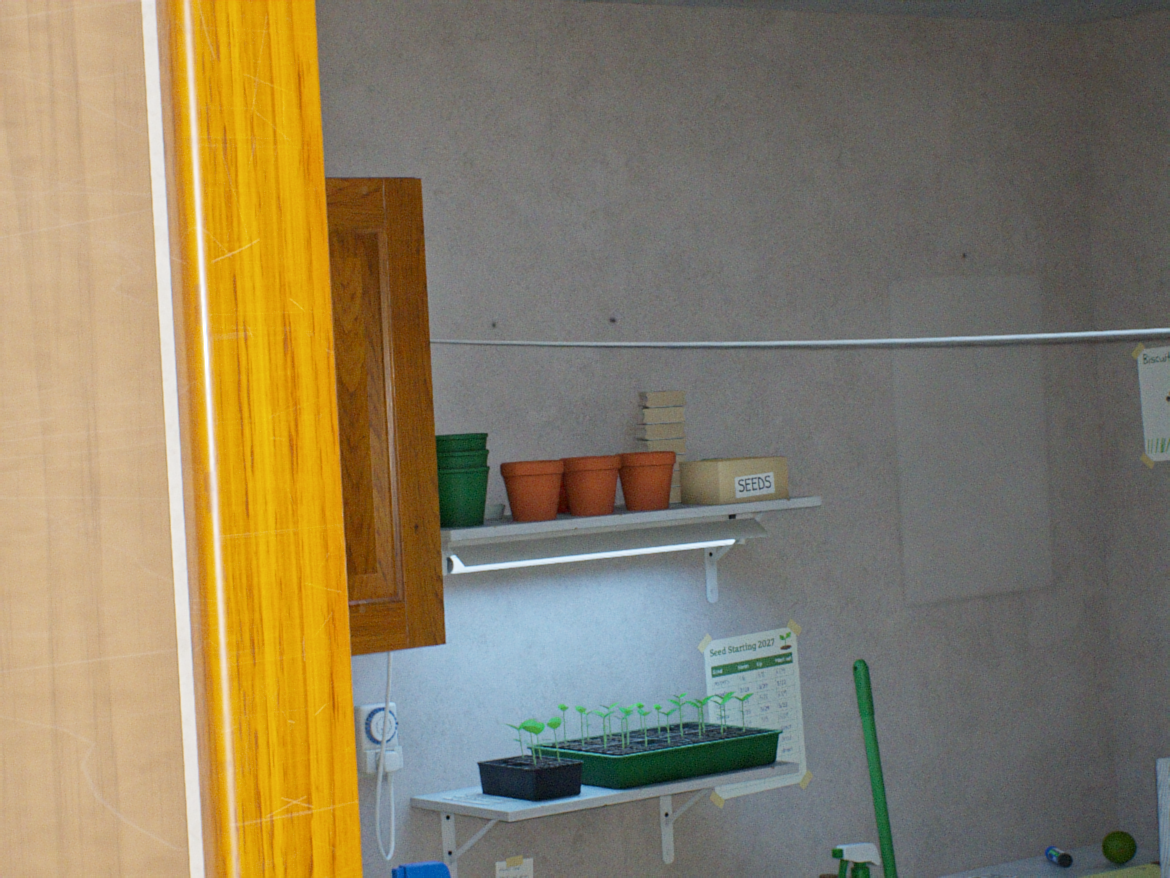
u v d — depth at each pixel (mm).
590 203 4910
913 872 5354
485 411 4770
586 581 4895
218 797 941
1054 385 5602
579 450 4889
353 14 4621
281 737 953
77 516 921
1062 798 5601
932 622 5393
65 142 920
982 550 5476
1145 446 5589
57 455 917
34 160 913
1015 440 5534
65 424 918
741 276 5115
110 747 927
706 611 5056
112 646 928
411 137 4687
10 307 907
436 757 4701
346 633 975
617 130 4948
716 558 5045
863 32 5304
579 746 4761
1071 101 5642
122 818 929
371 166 4638
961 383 5447
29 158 912
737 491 4771
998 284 5511
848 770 5258
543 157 4850
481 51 4774
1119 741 5684
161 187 944
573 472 4612
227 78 942
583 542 4655
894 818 5327
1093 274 5669
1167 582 5565
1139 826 5656
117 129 931
